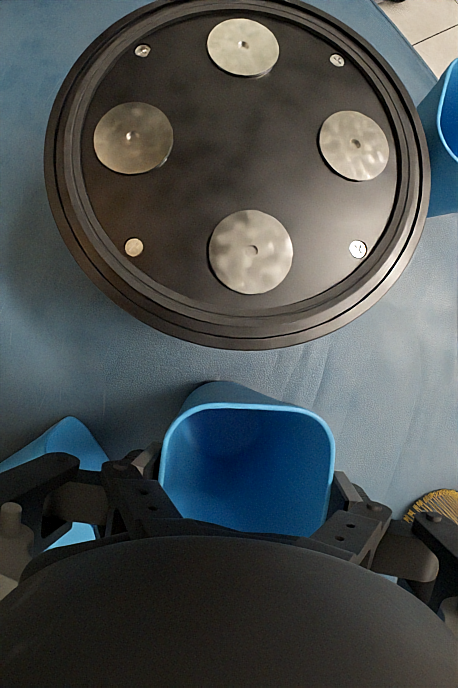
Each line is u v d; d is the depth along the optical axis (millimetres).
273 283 117
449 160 152
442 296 244
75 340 233
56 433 215
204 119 125
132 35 127
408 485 229
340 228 121
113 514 95
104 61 125
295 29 131
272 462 192
